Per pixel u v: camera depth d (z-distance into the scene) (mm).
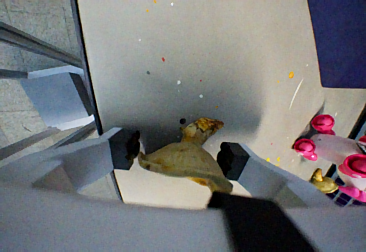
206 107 86
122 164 52
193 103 81
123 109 66
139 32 56
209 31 67
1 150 357
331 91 154
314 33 98
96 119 64
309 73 118
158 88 69
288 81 109
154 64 64
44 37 576
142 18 54
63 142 318
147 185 92
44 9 536
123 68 59
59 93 520
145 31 57
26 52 569
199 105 83
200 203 128
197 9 61
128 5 50
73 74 541
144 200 97
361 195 115
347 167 103
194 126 71
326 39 95
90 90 58
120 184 83
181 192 109
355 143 117
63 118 561
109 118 65
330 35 91
